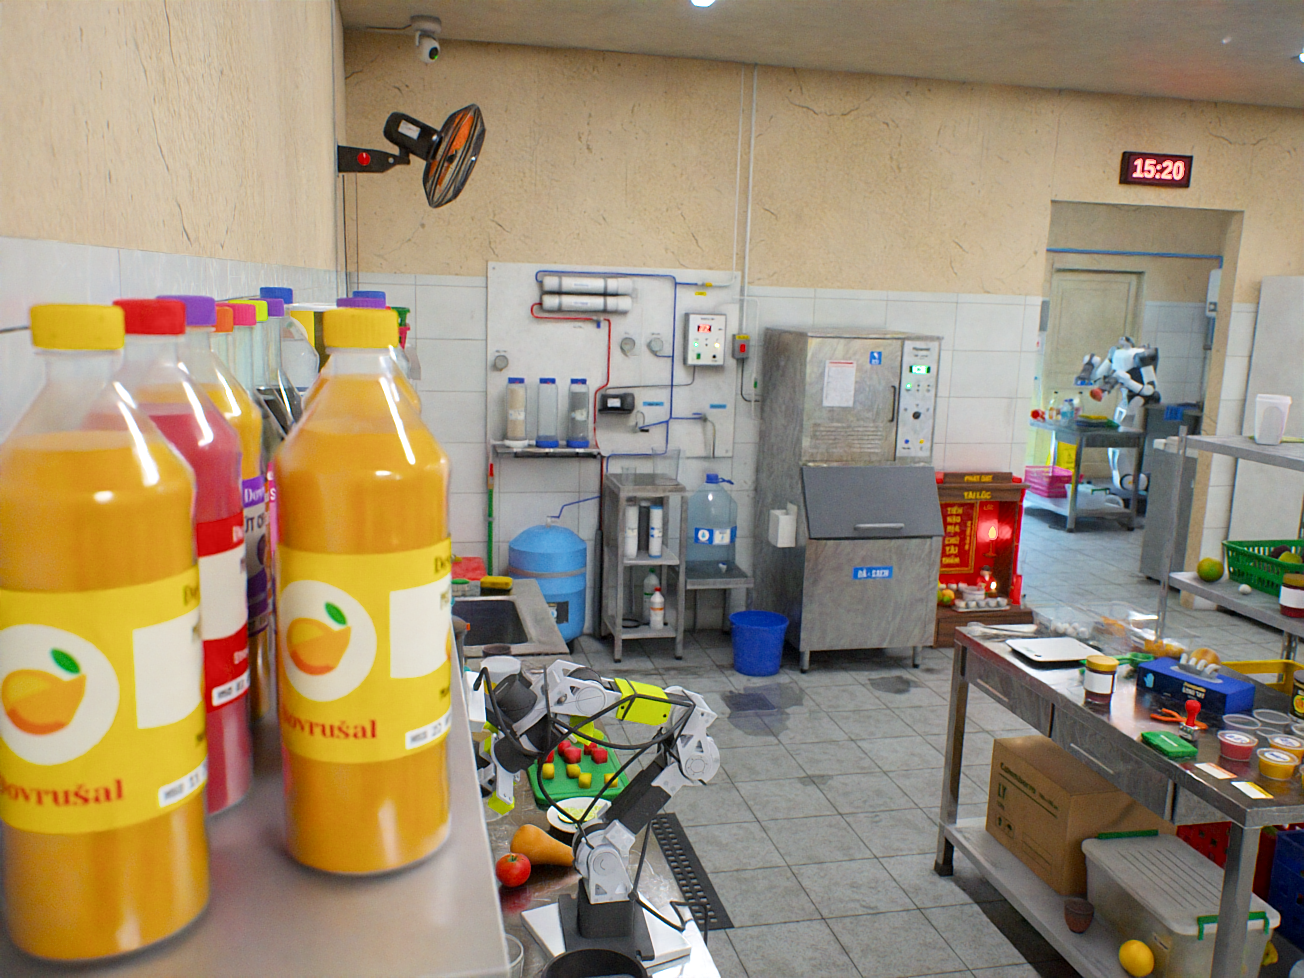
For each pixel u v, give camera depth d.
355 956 0.473
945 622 5.653
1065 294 10.840
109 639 0.437
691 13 4.435
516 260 5.298
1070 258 10.676
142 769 0.453
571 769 2.204
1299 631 2.861
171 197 1.053
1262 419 3.130
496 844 1.966
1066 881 3.049
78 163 0.743
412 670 0.522
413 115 5.073
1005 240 5.850
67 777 0.441
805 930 3.144
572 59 5.184
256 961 0.467
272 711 0.733
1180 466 3.282
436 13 4.585
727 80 5.365
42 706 0.435
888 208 5.671
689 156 5.392
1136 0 4.029
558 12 4.494
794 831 3.716
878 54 5.078
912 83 5.576
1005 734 4.603
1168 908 2.661
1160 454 7.097
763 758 4.285
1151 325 11.008
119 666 0.441
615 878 1.641
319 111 3.217
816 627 5.163
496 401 5.387
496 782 1.611
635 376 5.520
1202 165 6.029
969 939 3.129
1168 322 11.045
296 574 0.507
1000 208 5.810
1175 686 2.796
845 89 5.504
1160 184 5.955
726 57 5.257
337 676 0.510
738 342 5.558
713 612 5.867
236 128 1.497
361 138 5.041
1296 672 2.686
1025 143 5.773
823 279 5.663
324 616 0.505
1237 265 6.197
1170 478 7.008
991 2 4.119
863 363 5.119
